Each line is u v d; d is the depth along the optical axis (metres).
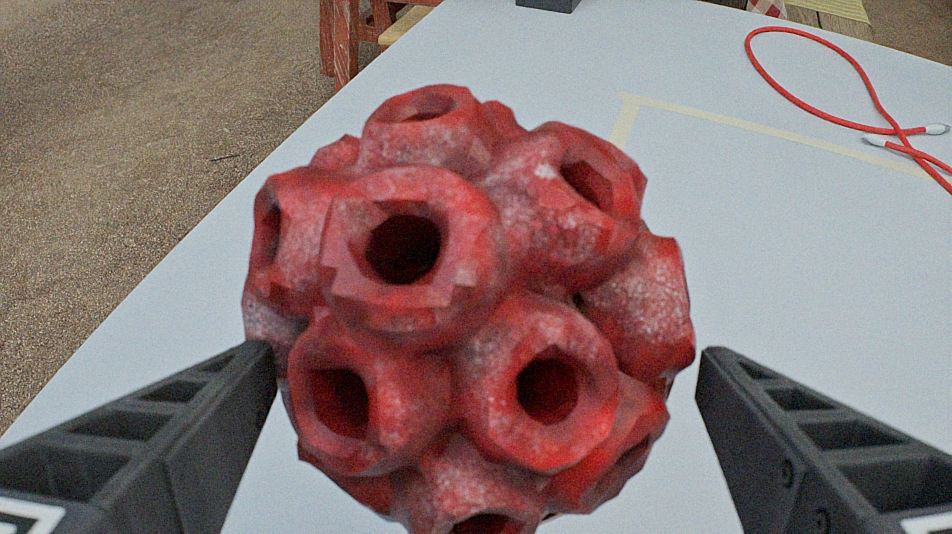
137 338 0.402
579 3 0.775
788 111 0.596
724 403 0.118
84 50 2.580
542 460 0.107
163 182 1.837
